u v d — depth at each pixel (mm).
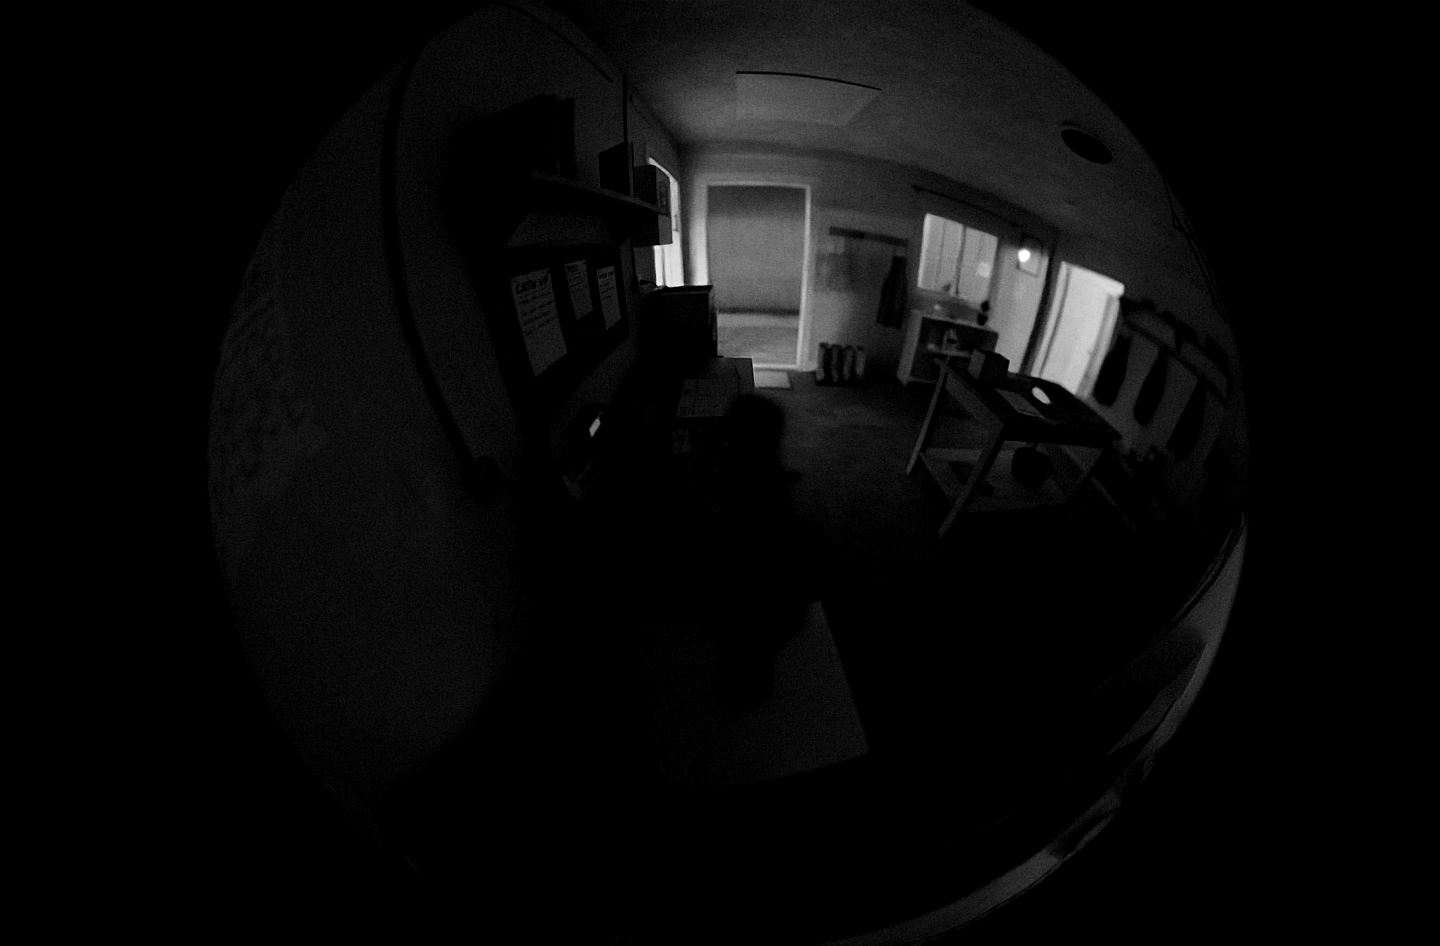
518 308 649
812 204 2388
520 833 323
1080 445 1178
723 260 5260
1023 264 2343
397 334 332
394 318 317
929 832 499
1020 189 1429
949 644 1142
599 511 750
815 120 1392
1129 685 413
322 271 142
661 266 2675
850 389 3178
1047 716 704
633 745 890
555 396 888
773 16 364
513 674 611
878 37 374
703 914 138
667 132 1666
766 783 784
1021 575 1355
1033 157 802
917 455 1971
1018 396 1271
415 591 377
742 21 409
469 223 421
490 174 380
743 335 4655
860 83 800
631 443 952
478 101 249
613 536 777
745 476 298
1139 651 506
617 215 1068
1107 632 877
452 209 341
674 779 369
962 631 1179
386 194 195
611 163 792
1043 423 1065
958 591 1356
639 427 1044
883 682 1061
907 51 407
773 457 325
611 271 1191
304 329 145
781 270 5329
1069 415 1162
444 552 467
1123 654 711
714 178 2270
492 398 622
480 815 286
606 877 252
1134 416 1469
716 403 1315
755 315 5779
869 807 655
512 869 155
